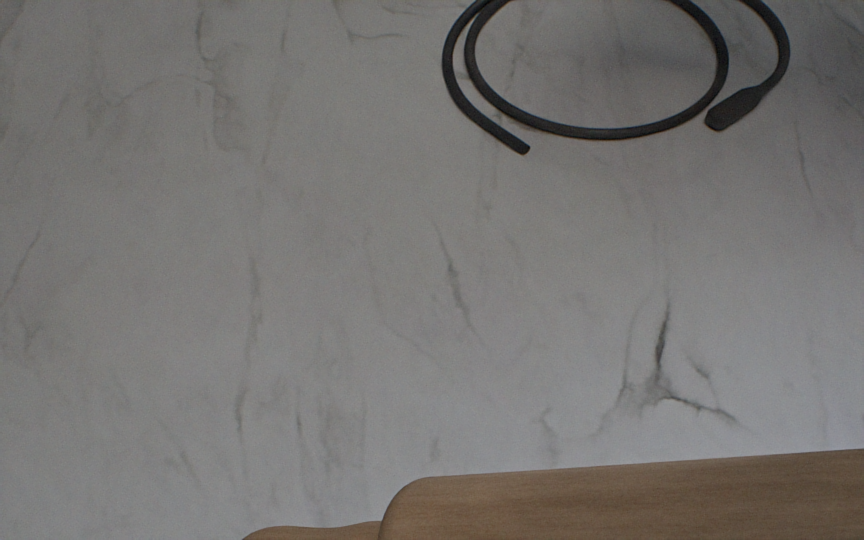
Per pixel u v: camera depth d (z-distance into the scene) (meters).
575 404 0.330
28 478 0.313
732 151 0.375
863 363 0.339
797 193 0.368
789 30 0.403
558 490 0.177
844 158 0.375
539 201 0.362
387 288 0.346
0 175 0.361
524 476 0.186
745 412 0.330
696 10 0.399
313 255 0.350
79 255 0.348
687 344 0.340
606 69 0.390
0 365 0.329
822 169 0.373
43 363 0.330
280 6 0.400
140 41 0.390
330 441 0.322
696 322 0.344
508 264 0.351
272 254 0.350
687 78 0.389
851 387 0.335
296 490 0.315
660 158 0.372
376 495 0.315
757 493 0.159
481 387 0.331
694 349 0.340
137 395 0.326
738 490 0.161
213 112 0.375
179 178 0.362
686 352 0.339
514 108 0.374
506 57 0.391
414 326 0.340
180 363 0.331
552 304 0.345
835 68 0.395
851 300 0.349
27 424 0.321
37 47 0.387
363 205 0.359
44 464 0.315
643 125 0.372
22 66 0.383
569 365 0.336
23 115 0.373
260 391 0.328
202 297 0.342
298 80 0.383
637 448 0.324
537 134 0.375
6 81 0.380
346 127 0.374
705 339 0.341
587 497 0.173
